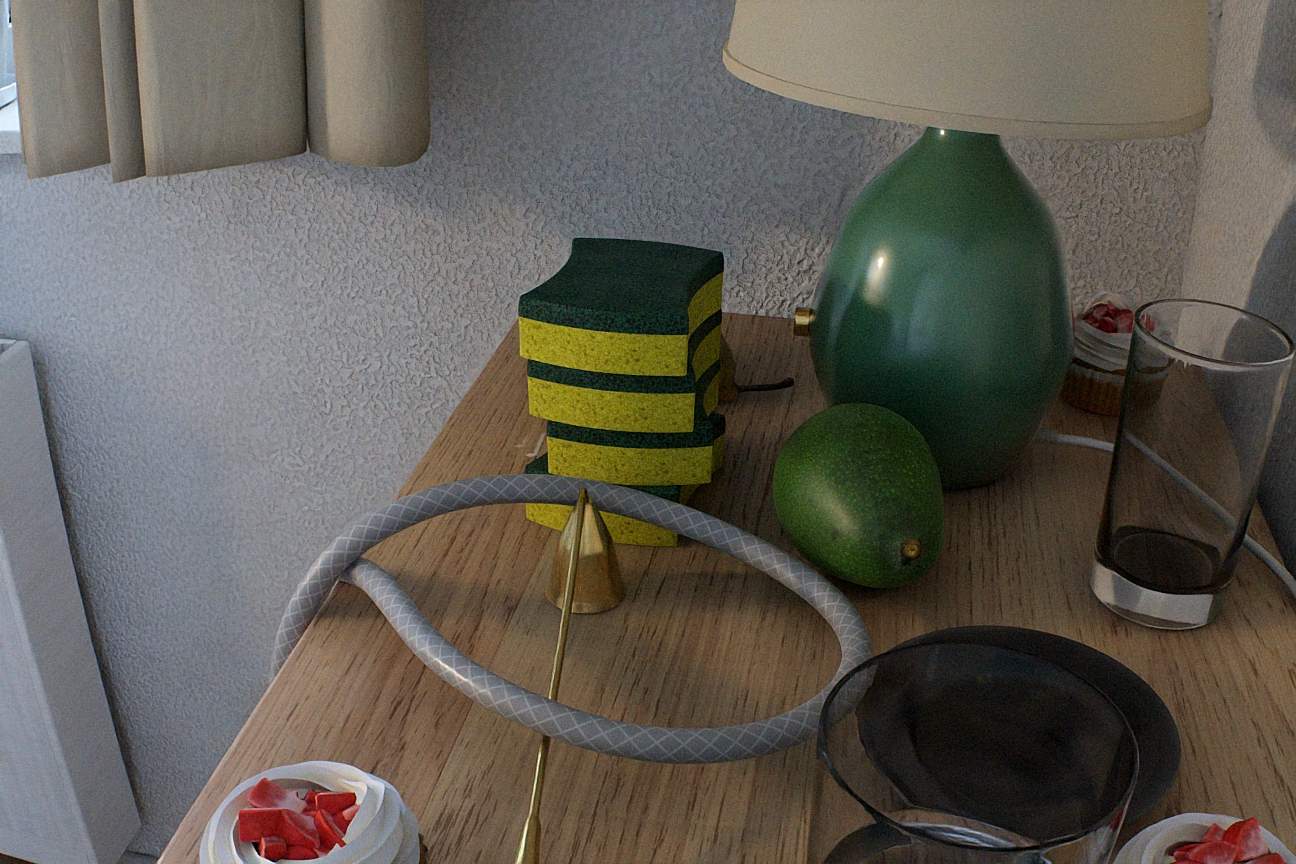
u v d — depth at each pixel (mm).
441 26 895
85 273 1033
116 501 1135
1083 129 477
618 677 493
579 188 934
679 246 597
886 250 577
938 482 530
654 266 572
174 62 746
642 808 430
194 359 1052
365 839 345
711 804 433
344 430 1058
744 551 530
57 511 1099
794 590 519
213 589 1159
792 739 428
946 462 605
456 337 1003
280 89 788
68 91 765
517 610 530
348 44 760
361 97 772
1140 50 476
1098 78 473
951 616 533
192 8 736
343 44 762
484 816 424
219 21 748
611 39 881
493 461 640
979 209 565
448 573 552
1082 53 469
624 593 541
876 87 488
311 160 957
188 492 1115
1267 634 520
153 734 1263
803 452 536
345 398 1044
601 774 445
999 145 580
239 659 1192
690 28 869
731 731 422
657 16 869
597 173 927
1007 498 620
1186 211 865
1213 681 492
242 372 1050
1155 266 887
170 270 1018
